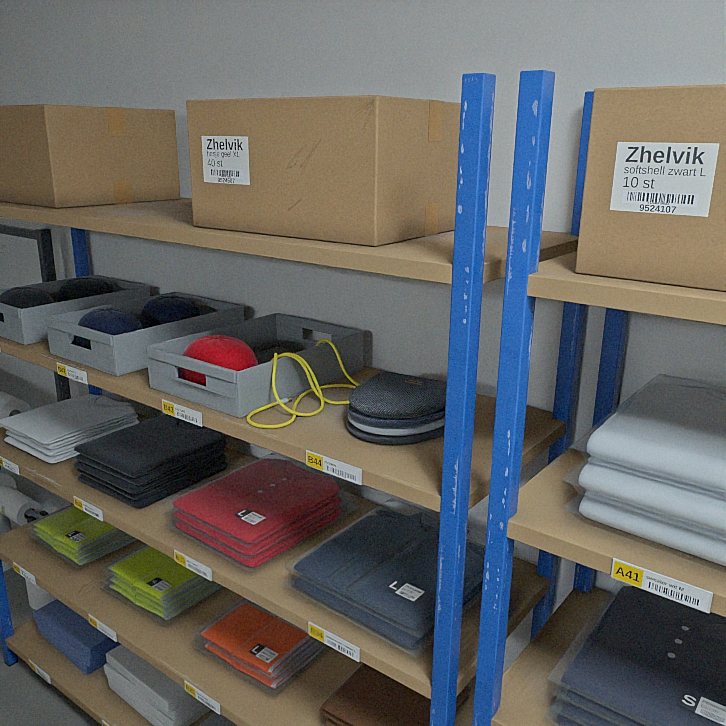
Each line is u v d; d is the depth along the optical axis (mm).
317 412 1499
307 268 1892
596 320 1447
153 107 2113
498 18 1422
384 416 1326
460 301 1050
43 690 2441
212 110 1327
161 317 1953
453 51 1496
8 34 2484
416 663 1335
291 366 1571
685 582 946
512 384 1030
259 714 1705
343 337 1703
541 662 1342
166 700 2068
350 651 1387
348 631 1419
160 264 2271
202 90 1973
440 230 1374
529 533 1076
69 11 2247
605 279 950
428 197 1313
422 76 1554
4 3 2454
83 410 2297
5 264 2888
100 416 2254
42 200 1771
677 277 906
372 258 1132
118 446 1987
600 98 911
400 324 1750
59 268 2645
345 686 1669
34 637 2519
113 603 2100
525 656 1357
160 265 2273
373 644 1384
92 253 2490
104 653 2368
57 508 3124
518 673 1313
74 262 2473
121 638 1968
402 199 1241
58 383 2611
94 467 1963
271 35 1780
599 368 1410
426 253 1143
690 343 1346
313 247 1202
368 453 1318
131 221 1510
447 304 1654
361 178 1180
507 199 1502
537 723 1202
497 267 1090
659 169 888
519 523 1085
